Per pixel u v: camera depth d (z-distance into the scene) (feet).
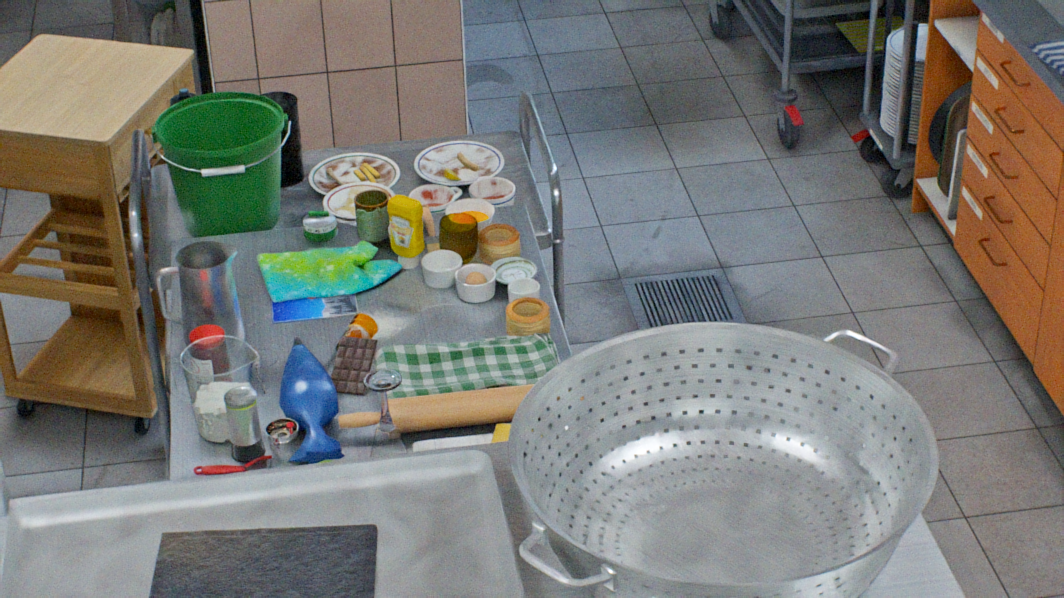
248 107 13.724
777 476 5.907
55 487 15.347
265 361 11.572
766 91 20.988
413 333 11.791
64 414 16.190
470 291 12.008
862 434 5.790
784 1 20.561
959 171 17.457
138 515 5.862
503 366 11.393
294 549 5.690
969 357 16.578
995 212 16.023
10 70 15.337
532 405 5.664
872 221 18.571
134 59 15.453
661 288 17.643
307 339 11.764
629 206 18.931
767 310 17.284
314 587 5.544
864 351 16.696
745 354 5.972
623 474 5.913
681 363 5.990
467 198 13.956
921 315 17.154
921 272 17.765
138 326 15.270
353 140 18.350
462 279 12.190
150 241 13.509
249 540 5.730
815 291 17.533
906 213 18.684
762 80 21.218
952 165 17.832
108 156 14.395
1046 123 14.971
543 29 22.495
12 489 15.338
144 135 14.218
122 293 15.078
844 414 5.843
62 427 16.033
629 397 5.967
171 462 10.747
